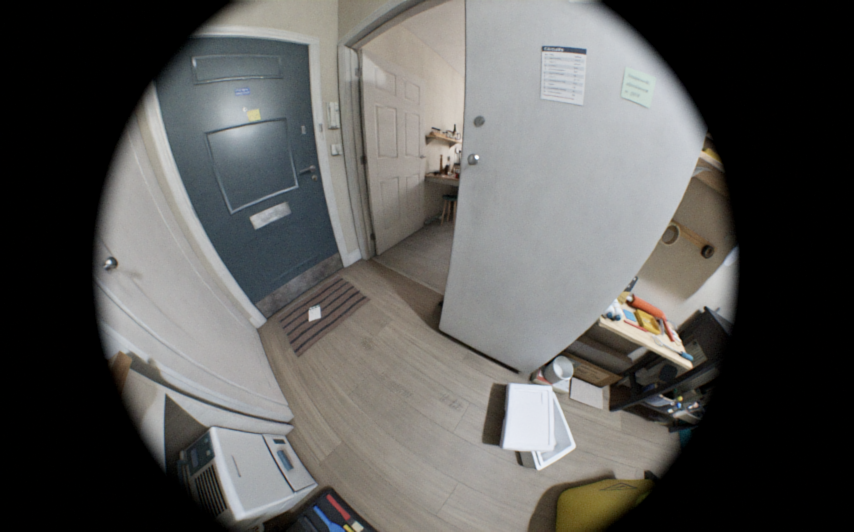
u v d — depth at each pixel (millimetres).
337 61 606
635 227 196
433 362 887
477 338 810
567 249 358
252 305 897
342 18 348
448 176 1970
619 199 204
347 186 1290
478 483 342
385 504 280
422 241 2042
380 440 530
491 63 211
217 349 358
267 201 800
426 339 1015
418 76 1181
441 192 2662
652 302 311
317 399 656
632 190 171
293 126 699
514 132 299
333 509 224
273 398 506
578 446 338
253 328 897
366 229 1544
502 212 442
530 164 321
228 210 596
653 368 301
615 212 224
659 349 194
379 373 827
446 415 636
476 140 370
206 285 494
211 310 453
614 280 281
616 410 365
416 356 920
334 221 1323
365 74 729
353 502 270
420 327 1090
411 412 654
